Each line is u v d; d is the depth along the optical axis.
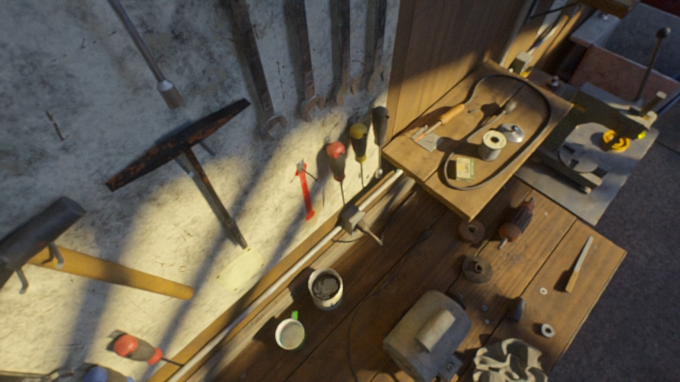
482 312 1.143
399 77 0.774
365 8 0.507
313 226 0.892
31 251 0.328
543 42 1.607
